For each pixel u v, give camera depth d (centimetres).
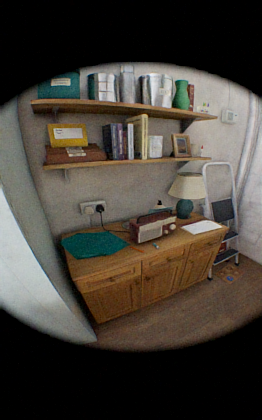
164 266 89.8
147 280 84.6
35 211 58.9
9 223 31.7
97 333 94.5
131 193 106.9
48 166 60.3
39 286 43.1
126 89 64.1
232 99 105.0
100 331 96.3
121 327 100.1
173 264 93.1
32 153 71.0
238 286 132.1
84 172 86.7
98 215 103.9
